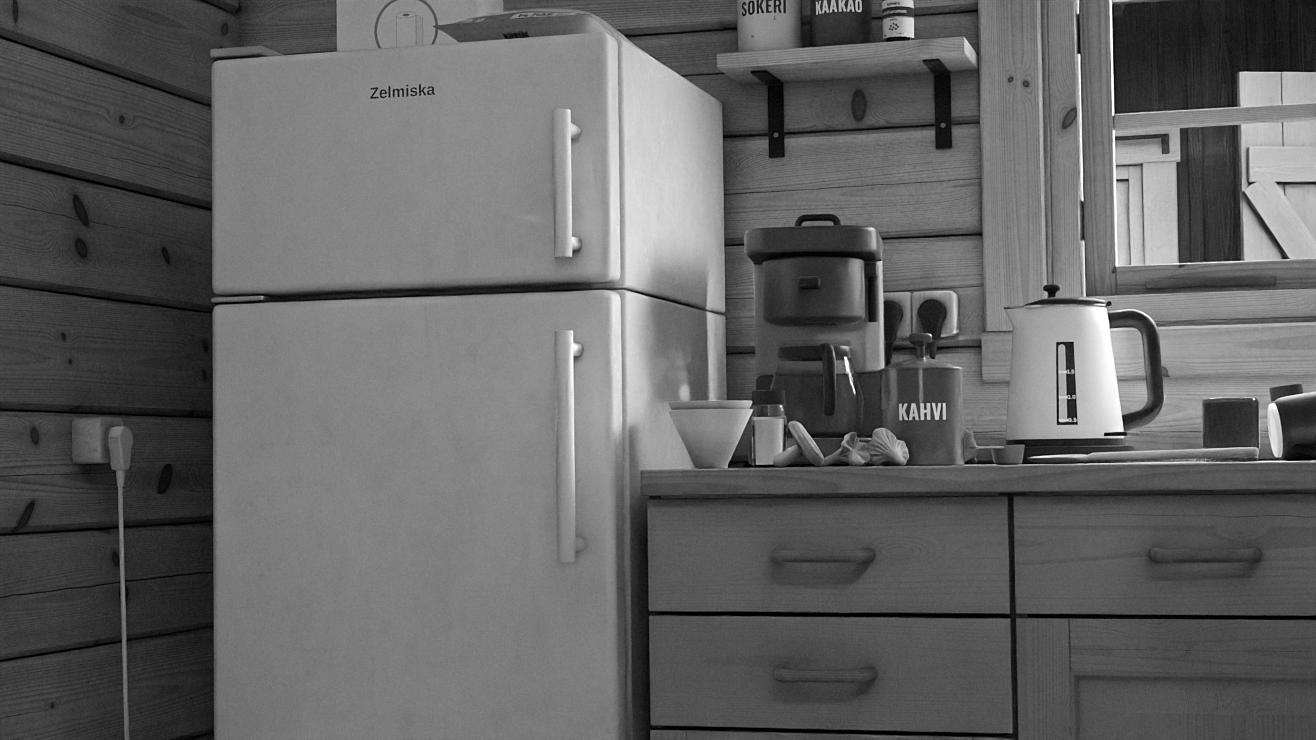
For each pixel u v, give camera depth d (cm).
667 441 283.5
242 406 274.0
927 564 251.7
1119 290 308.5
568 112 257.4
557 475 255.6
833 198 315.8
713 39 321.9
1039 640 247.6
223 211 275.9
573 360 261.7
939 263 310.9
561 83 263.5
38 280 286.2
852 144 315.3
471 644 263.9
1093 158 310.3
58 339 290.6
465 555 264.6
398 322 268.4
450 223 266.9
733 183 320.2
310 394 271.4
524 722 261.6
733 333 319.2
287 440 272.0
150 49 316.8
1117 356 301.3
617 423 261.8
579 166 262.4
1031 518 248.5
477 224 265.9
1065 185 306.3
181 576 321.7
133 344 309.8
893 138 313.6
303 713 269.9
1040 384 279.7
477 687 263.5
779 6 306.4
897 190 313.1
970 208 310.0
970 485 248.6
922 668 251.3
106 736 299.9
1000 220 306.9
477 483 264.5
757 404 273.6
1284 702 240.2
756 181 319.2
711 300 308.0
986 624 249.4
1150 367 285.5
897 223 312.9
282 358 272.7
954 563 250.8
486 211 265.7
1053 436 278.0
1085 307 280.5
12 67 281.5
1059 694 246.8
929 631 251.3
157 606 314.6
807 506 256.0
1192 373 298.3
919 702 251.3
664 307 283.7
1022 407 281.3
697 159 302.4
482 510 264.2
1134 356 300.7
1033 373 280.6
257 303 274.6
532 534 262.3
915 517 252.3
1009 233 306.5
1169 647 243.5
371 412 268.9
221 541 274.1
